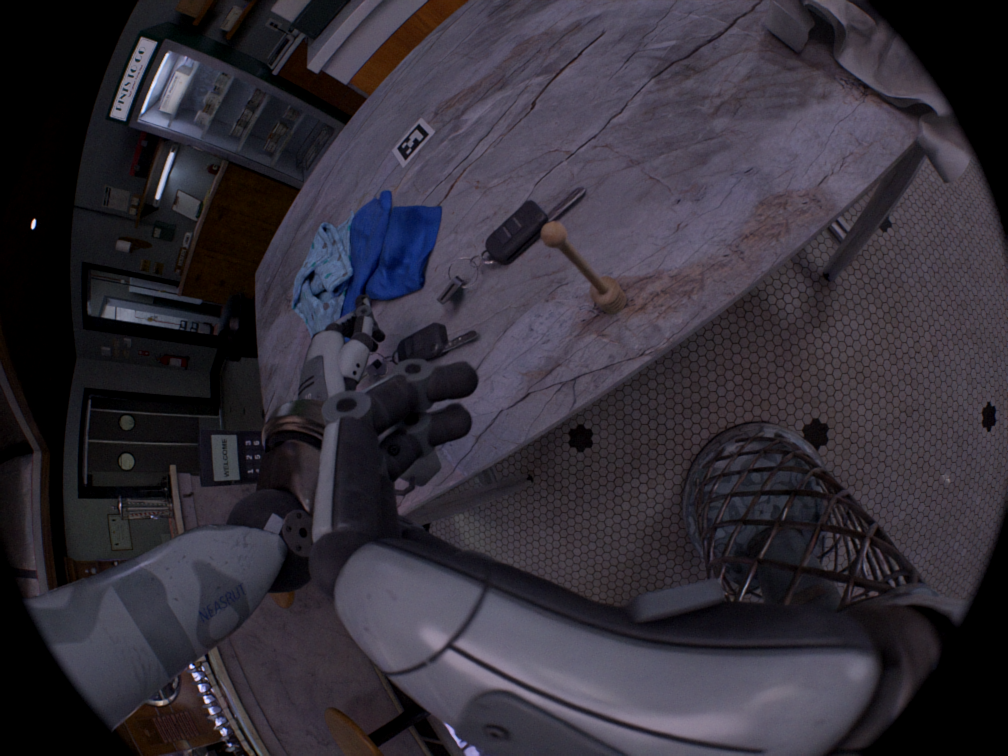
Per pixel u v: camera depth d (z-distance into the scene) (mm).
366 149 473
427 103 396
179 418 3220
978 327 302
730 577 592
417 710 813
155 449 2759
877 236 538
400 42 584
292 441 168
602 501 982
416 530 91
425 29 574
